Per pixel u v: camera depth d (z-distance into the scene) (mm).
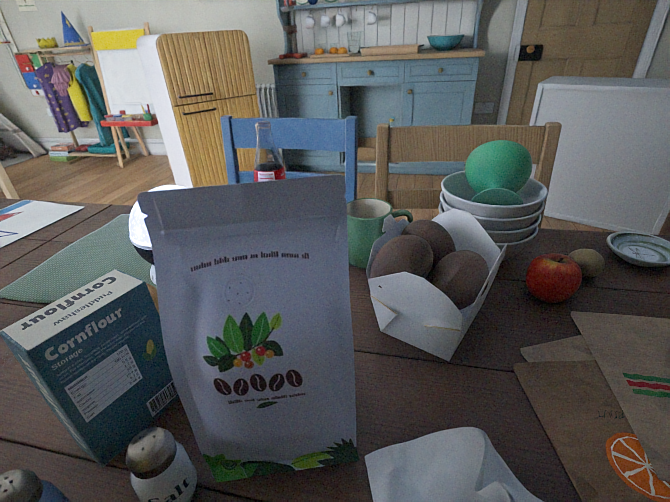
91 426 321
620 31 2617
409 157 832
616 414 357
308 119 933
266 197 243
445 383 401
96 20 3408
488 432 351
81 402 308
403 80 2673
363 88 3155
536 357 423
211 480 327
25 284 604
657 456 320
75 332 291
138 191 3066
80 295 320
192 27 3251
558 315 483
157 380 371
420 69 2619
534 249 622
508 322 477
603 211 2133
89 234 747
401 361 431
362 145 3390
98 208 870
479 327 472
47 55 3446
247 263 256
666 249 576
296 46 2847
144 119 3275
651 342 434
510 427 355
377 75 2702
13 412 397
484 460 284
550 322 473
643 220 2031
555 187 2237
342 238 261
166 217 242
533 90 2930
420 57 2548
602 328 455
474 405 377
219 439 300
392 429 359
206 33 2132
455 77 2589
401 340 459
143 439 280
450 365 422
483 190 559
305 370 269
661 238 587
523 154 524
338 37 3002
